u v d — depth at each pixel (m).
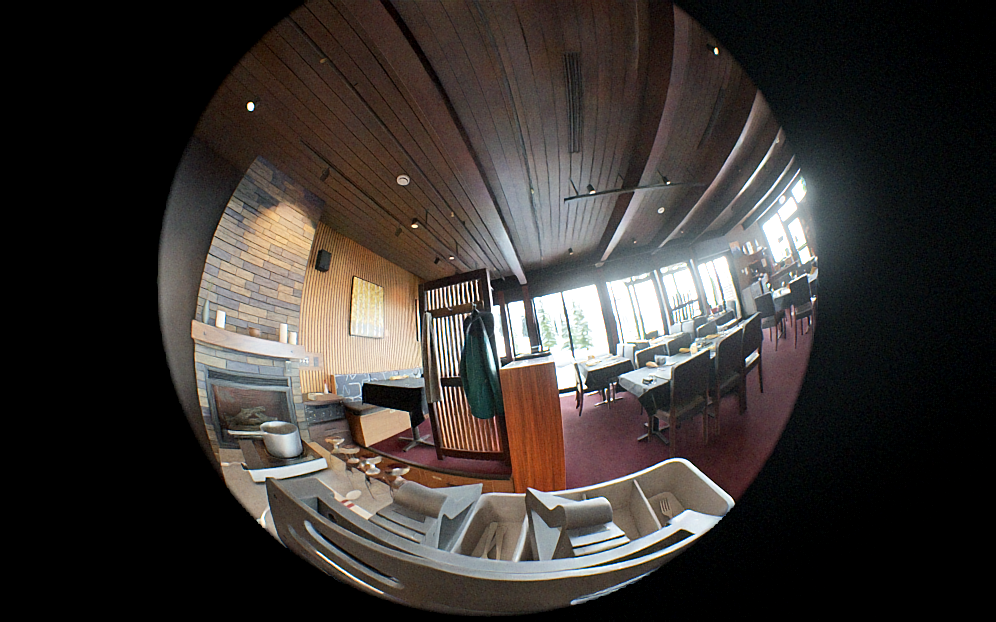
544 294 4.664
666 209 2.624
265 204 0.952
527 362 1.417
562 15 0.397
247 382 0.577
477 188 1.781
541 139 1.555
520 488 0.930
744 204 1.848
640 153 1.451
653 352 1.913
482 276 1.685
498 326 9.794
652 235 3.623
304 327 1.584
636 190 1.800
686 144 1.226
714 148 1.041
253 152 0.662
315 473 0.292
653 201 2.436
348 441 1.308
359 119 1.045
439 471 1.120
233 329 0.578
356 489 0.305
